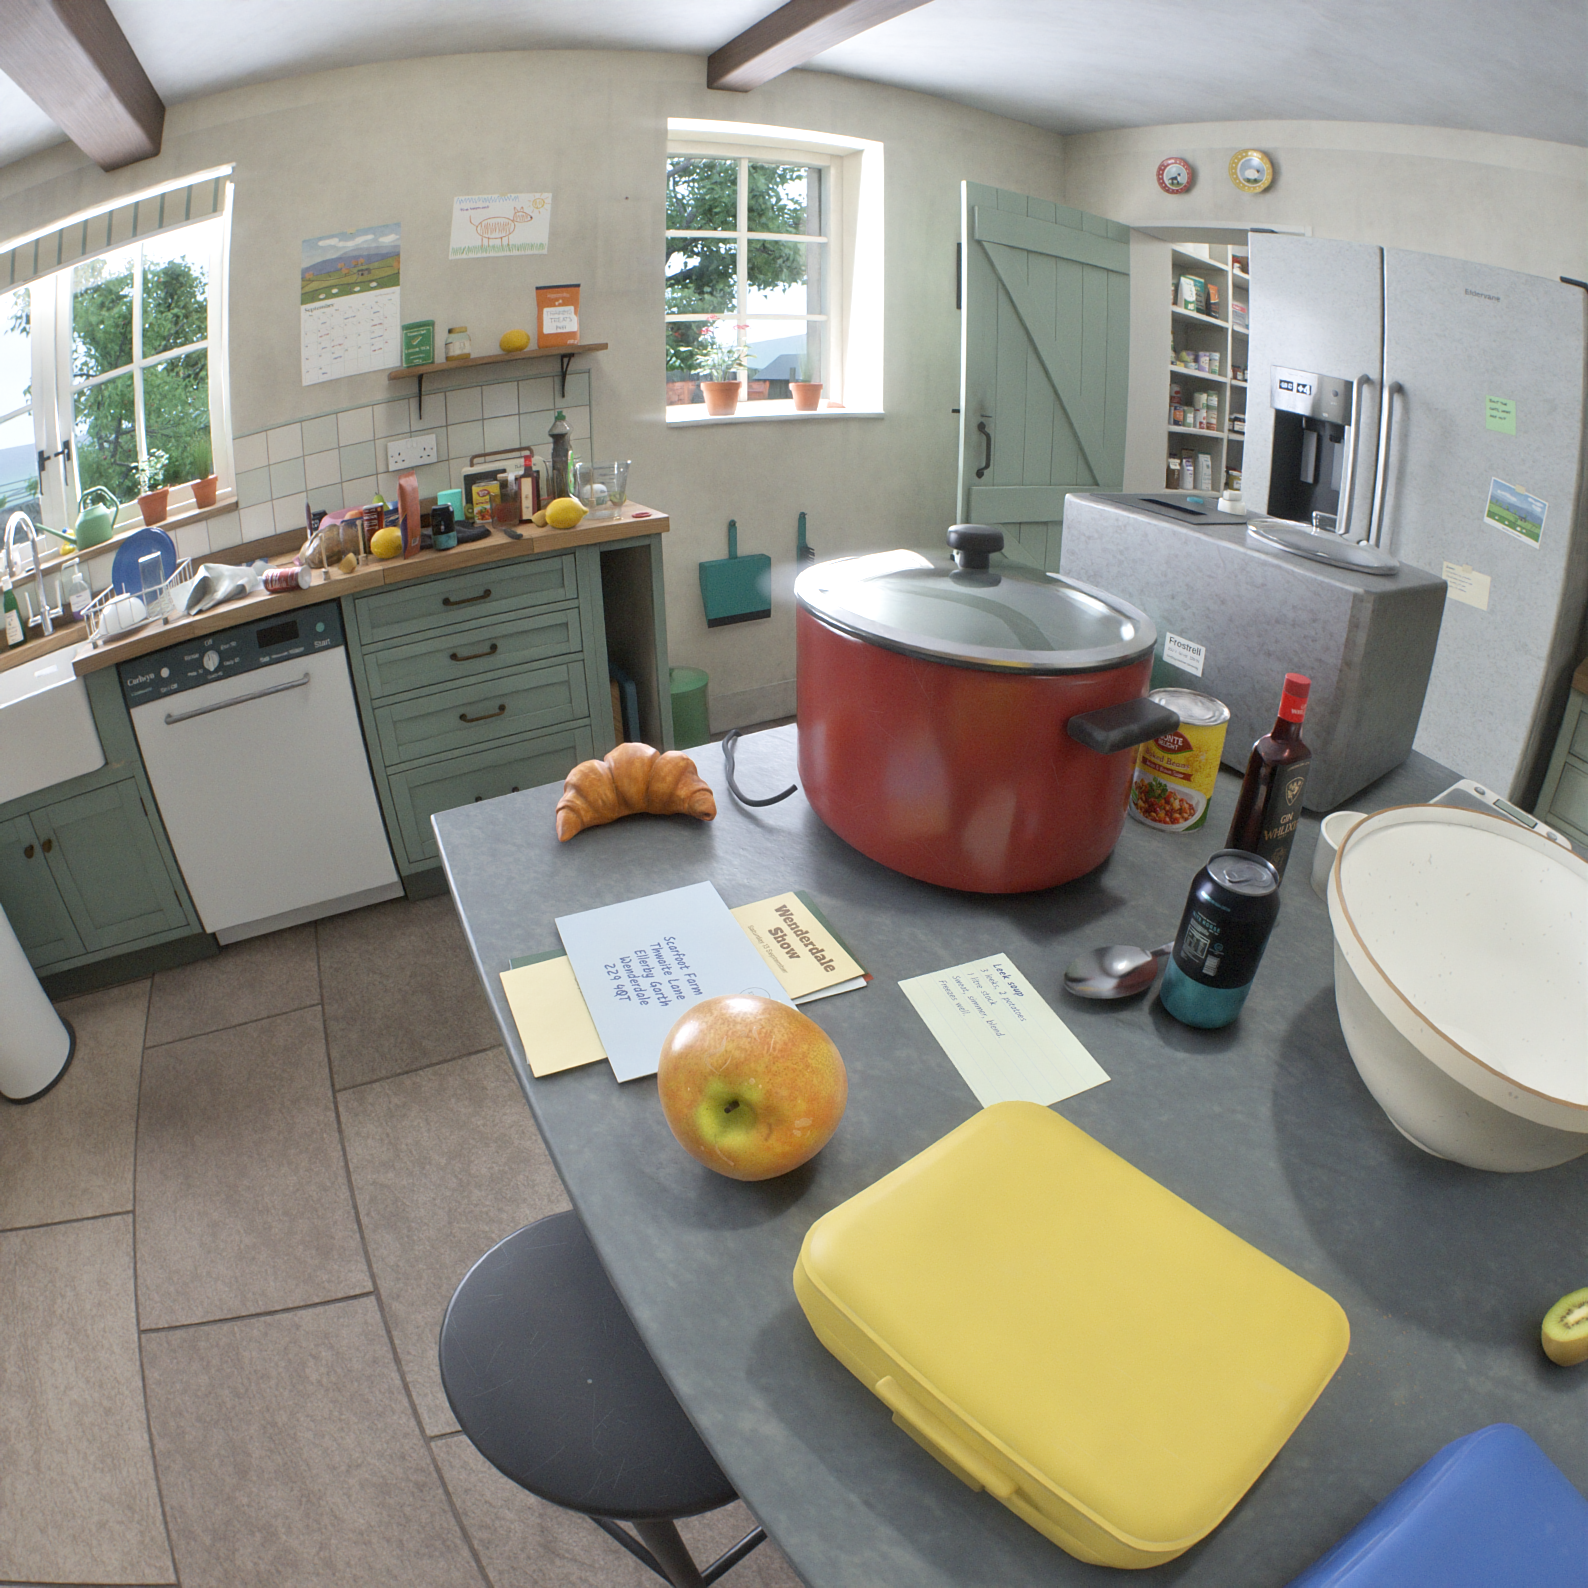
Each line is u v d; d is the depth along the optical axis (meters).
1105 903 0.590
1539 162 1.033
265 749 1.666
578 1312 0.550
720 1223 0.363
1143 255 2.631
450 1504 0.751
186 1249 1.035
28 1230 0.905
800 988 0.512
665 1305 0.319
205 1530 0.547
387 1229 1.204
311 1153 1.324
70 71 0.550
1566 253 1.124
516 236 1.915
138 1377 0.748
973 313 2.401
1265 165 1.877
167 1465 0.622
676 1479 0.420
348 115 1.438
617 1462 0.429
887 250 2.502
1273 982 0.502
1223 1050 0.452
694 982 0.512
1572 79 0.625
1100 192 2.553
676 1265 0.340
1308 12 0.958
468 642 1.849
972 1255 0.272
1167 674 0.803
